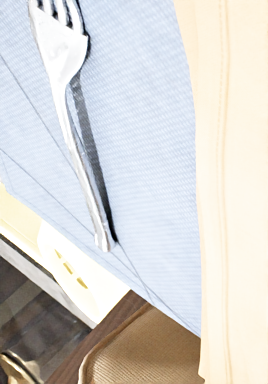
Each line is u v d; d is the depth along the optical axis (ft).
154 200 1.366
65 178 1.548
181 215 1.336
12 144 1.614
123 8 1.095
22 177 1.682
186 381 1.856
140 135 1.267
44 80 1.365
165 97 1.157
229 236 1.133
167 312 1.600
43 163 1.572
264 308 1.176
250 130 0.970
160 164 1.281
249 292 1.177
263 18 0.829
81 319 11.622
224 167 1.043
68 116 1.305
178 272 1.471
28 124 1.510
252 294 1.175
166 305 1.587
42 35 1.238
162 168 1.284
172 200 1.326
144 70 1.151
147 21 1.077
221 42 0.908
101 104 1.288
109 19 1.132
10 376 15.809
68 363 2.077
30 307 12.890
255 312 1.196
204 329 1.408
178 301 1.546
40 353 14.126
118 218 1.501
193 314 1.536
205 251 1.261
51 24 1.214
